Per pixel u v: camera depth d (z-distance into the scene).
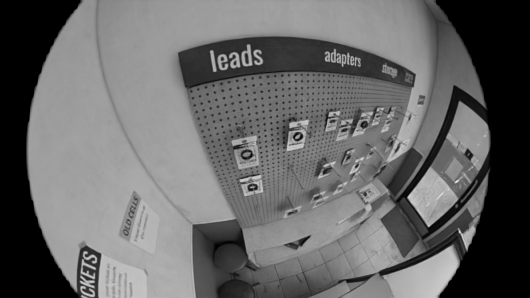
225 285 0.735
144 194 0.470
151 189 0.536
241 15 0.292
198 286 0.531
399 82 0.498
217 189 0.697
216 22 0.291
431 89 0.656
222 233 1.032
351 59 0.401
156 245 0.412
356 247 1.259
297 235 0.898
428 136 0.902
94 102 0.222
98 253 0.125
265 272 1.250
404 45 0.373
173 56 0.320
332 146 0.674
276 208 0.895
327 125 0.579
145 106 0.381
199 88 0.391
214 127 0.482
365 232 1.386
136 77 0.311
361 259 1.096
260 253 1.106
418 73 0.510
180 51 0.318
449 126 0.531
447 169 0.603
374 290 0.375
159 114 0.417
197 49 0.306
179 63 0.341
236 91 0.427
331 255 1.282
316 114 0.542
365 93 0.524
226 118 0.474
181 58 0.308
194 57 0.318
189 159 0.557
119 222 0.268
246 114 0.482
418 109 0.764
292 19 0.321
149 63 0.303
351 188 1.065
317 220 0.970
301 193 0.856
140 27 0.213
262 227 0.990
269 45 0.344
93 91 0.209
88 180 0.187
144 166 0.516
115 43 0.200
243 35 0.338
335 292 0.754
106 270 0.116
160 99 0.388
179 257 0.534
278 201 0.846
